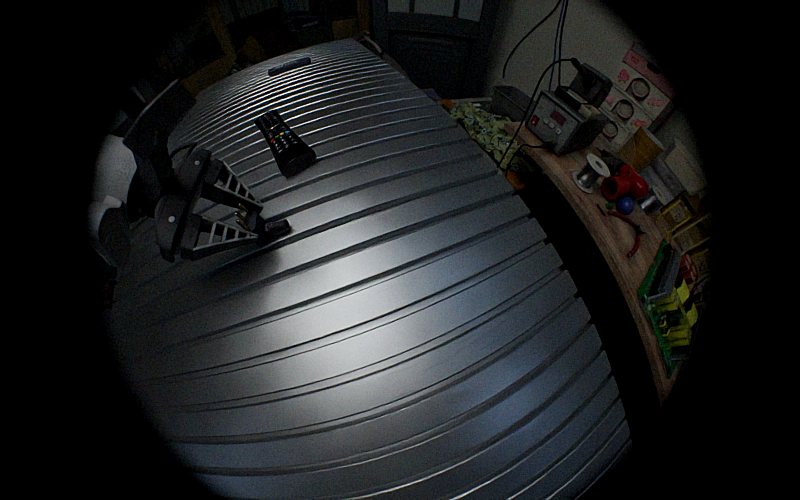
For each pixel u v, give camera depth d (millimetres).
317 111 359
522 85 883
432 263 218
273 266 212
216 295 192
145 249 213
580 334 183
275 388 155
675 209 284
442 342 193
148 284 187
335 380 174
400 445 144
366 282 220
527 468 116
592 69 252
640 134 277
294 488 106
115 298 166
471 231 235
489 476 121
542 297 200
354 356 175
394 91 386
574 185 342
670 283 192
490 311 207
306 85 419
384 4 661
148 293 181
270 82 457
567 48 531
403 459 131
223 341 170
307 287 203
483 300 200
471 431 143
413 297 202
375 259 219
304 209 257
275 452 123
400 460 130
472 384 164
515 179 557
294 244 224
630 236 293
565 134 330
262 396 158
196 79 1696
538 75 756
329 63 498
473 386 163
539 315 192
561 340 178
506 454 128
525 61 774
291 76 463
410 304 200
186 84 1648
